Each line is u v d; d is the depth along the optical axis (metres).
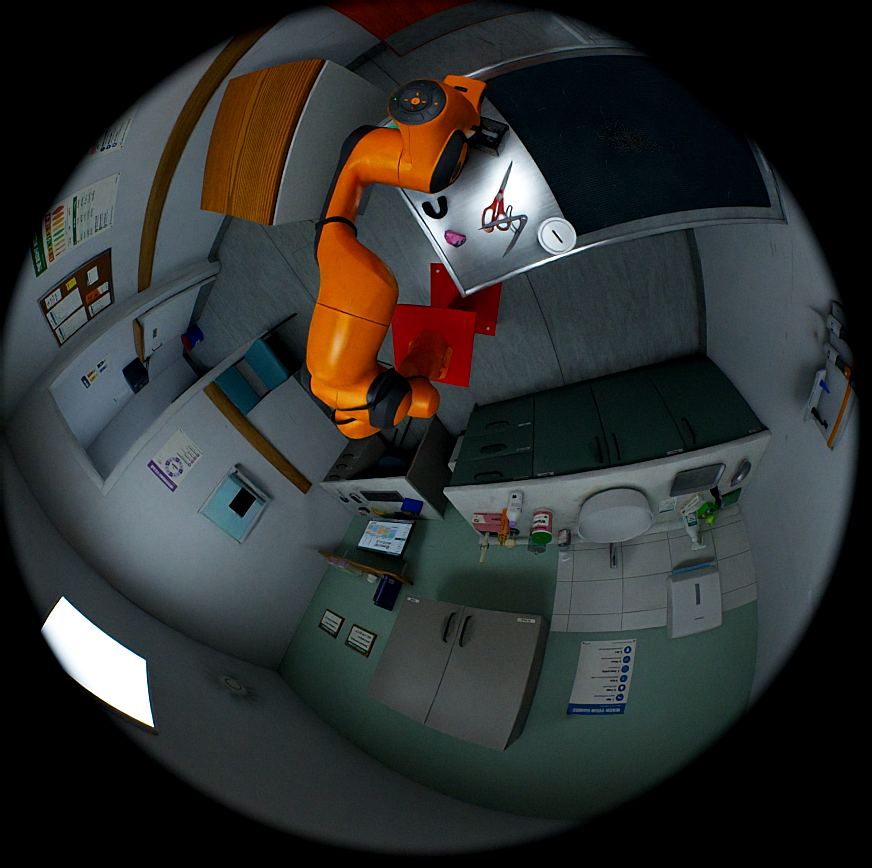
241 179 0.558
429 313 0.895
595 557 1.152
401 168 0.227
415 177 0.238
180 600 1.041
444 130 0.168
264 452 1.998
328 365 0.309
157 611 0.837
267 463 2.019
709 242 0.496
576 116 0.222
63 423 0.507
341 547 2.389
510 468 1.316
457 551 1.728
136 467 1.053
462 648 0.909
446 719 0.628
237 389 1.782
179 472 1.350
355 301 0.275
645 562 0.937
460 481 1.448
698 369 0.927
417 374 0.758
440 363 0.938
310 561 2.119
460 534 1.833
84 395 1.000
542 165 0.361
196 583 1.209
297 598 1.880
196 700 0.397
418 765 0.544
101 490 0.753
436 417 2.256
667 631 0.578
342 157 0.216
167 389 2.773
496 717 0.564
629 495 0.862
